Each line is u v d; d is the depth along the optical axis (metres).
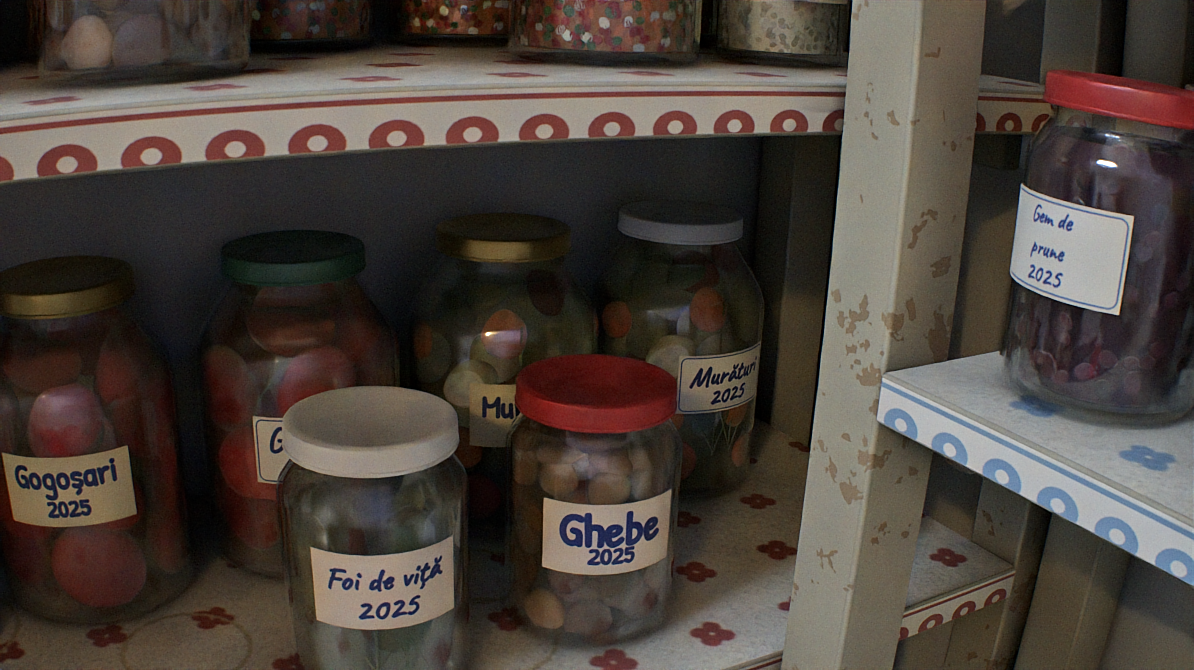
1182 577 0.353
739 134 0.475
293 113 0.379
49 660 0.535
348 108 0.389
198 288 0.697
